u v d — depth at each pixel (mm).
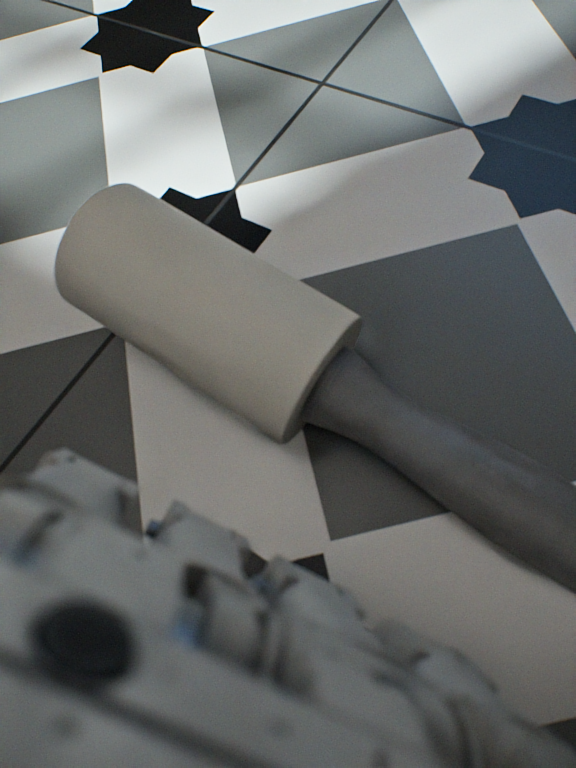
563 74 285
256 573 197
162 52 338
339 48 317
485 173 263
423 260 246
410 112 287
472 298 235
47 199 295
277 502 207
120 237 188
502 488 172
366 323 236
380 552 195
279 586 86
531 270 237
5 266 278
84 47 351
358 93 299
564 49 293
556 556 167
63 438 231
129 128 311
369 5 331
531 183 257
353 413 183
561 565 167
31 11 377
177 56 334
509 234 246
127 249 187
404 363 226
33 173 305
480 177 263
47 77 342
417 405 186
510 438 206
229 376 181
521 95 282
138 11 360
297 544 200
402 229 255
